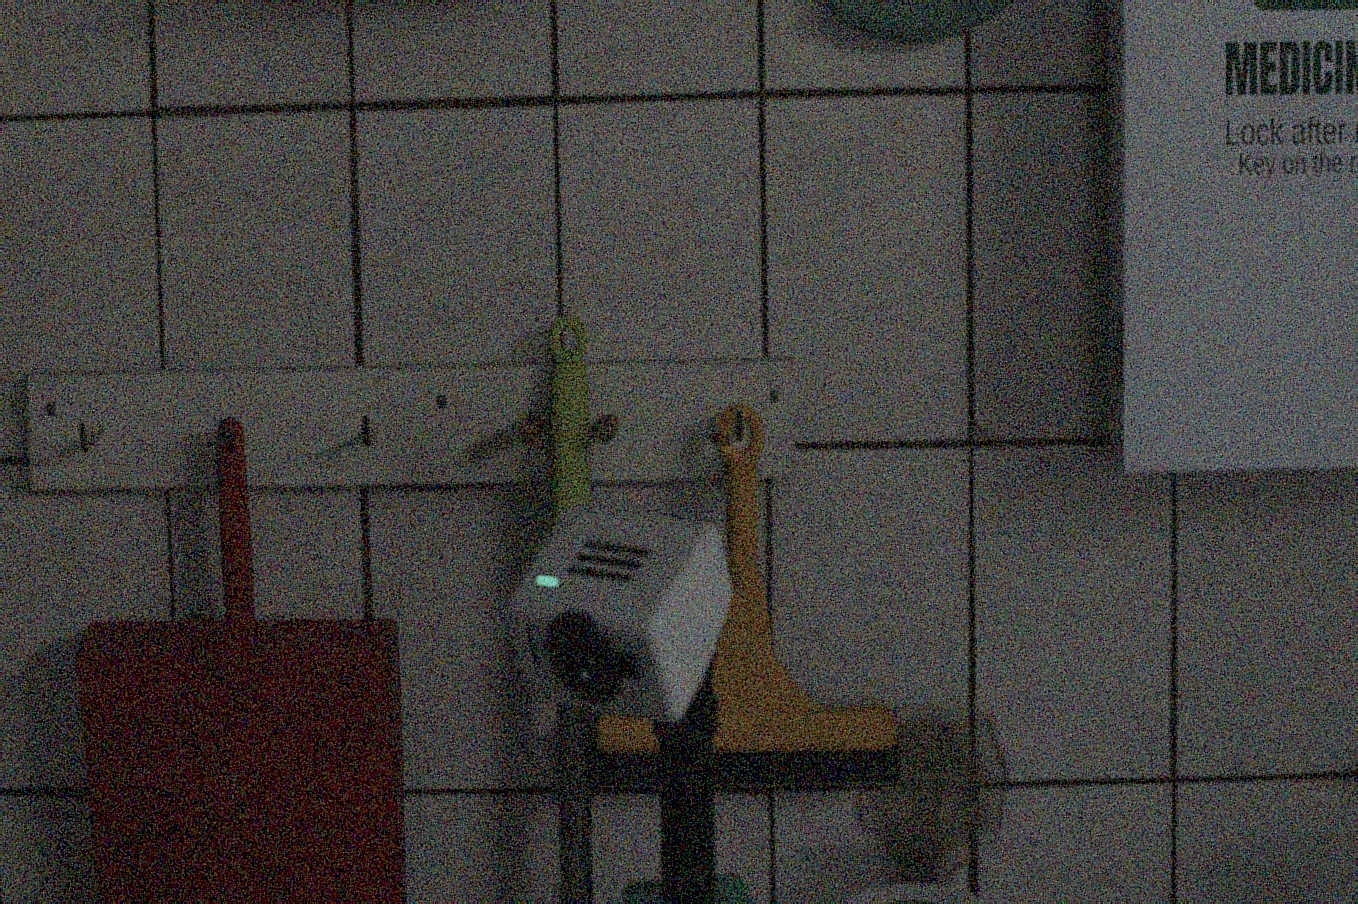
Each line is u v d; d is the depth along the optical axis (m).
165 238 2.394
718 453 2.374
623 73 2.359
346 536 2.417
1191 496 2.377
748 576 2.342
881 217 2.362
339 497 2.413
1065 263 2.359
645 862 2.438
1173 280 2.221
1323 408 2.227
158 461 2.398
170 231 2.393
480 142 2.372
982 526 2.389
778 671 2.351
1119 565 2.387
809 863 2.431
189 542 2.425
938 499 2.388
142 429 2.396
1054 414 2.375
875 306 2.371
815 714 2.353
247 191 2.386
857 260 2.367
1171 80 2.203
